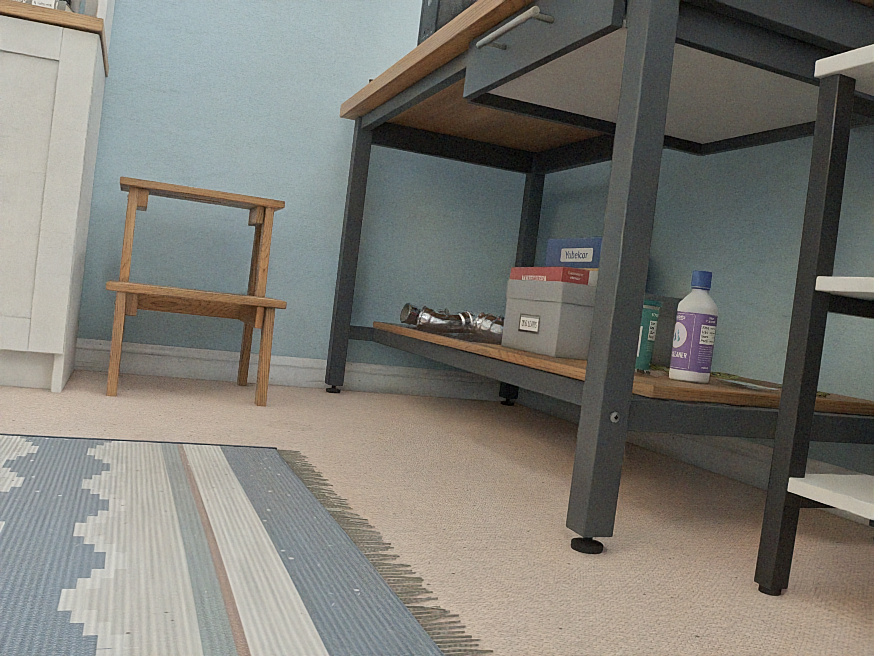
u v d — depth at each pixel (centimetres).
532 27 122.0
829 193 87.6
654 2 95.1
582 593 83.8
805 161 154.3
